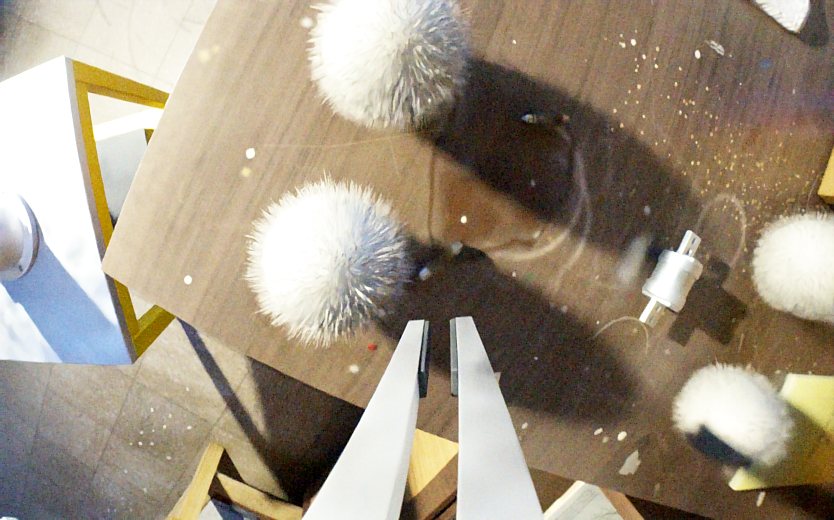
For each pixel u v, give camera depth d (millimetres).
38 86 376
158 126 213
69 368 1123
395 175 195
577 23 169
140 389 1080
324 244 144
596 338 181
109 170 677
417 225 195
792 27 127
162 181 216
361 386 208
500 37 179
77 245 383
